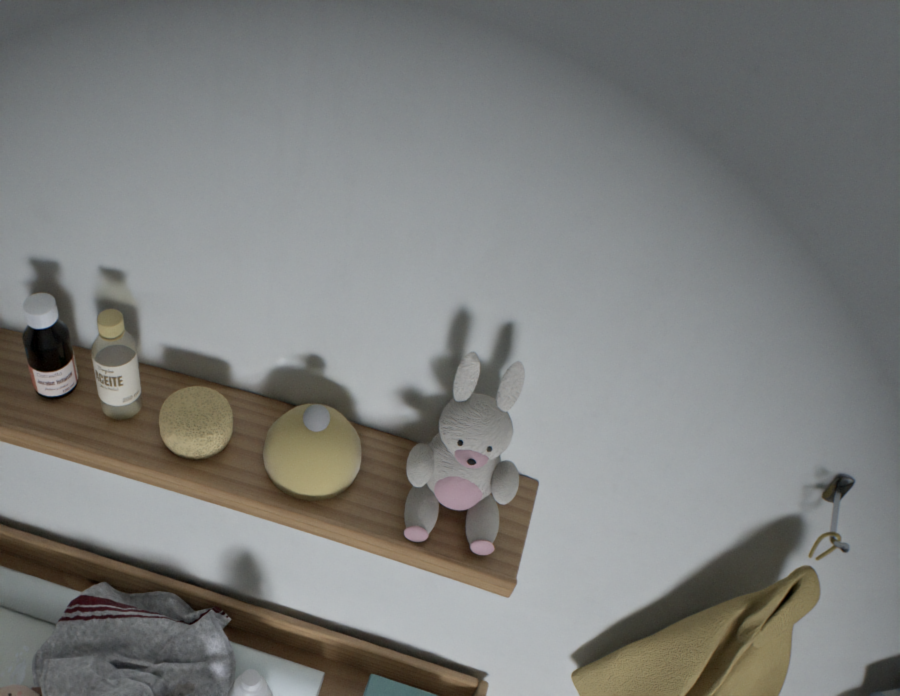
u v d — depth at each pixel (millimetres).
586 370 860
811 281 676
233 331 981
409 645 1451
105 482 1334
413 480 934
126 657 1469
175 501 1318
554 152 671
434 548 979
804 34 507
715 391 819
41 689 1403
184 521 1357
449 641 1399
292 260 867
